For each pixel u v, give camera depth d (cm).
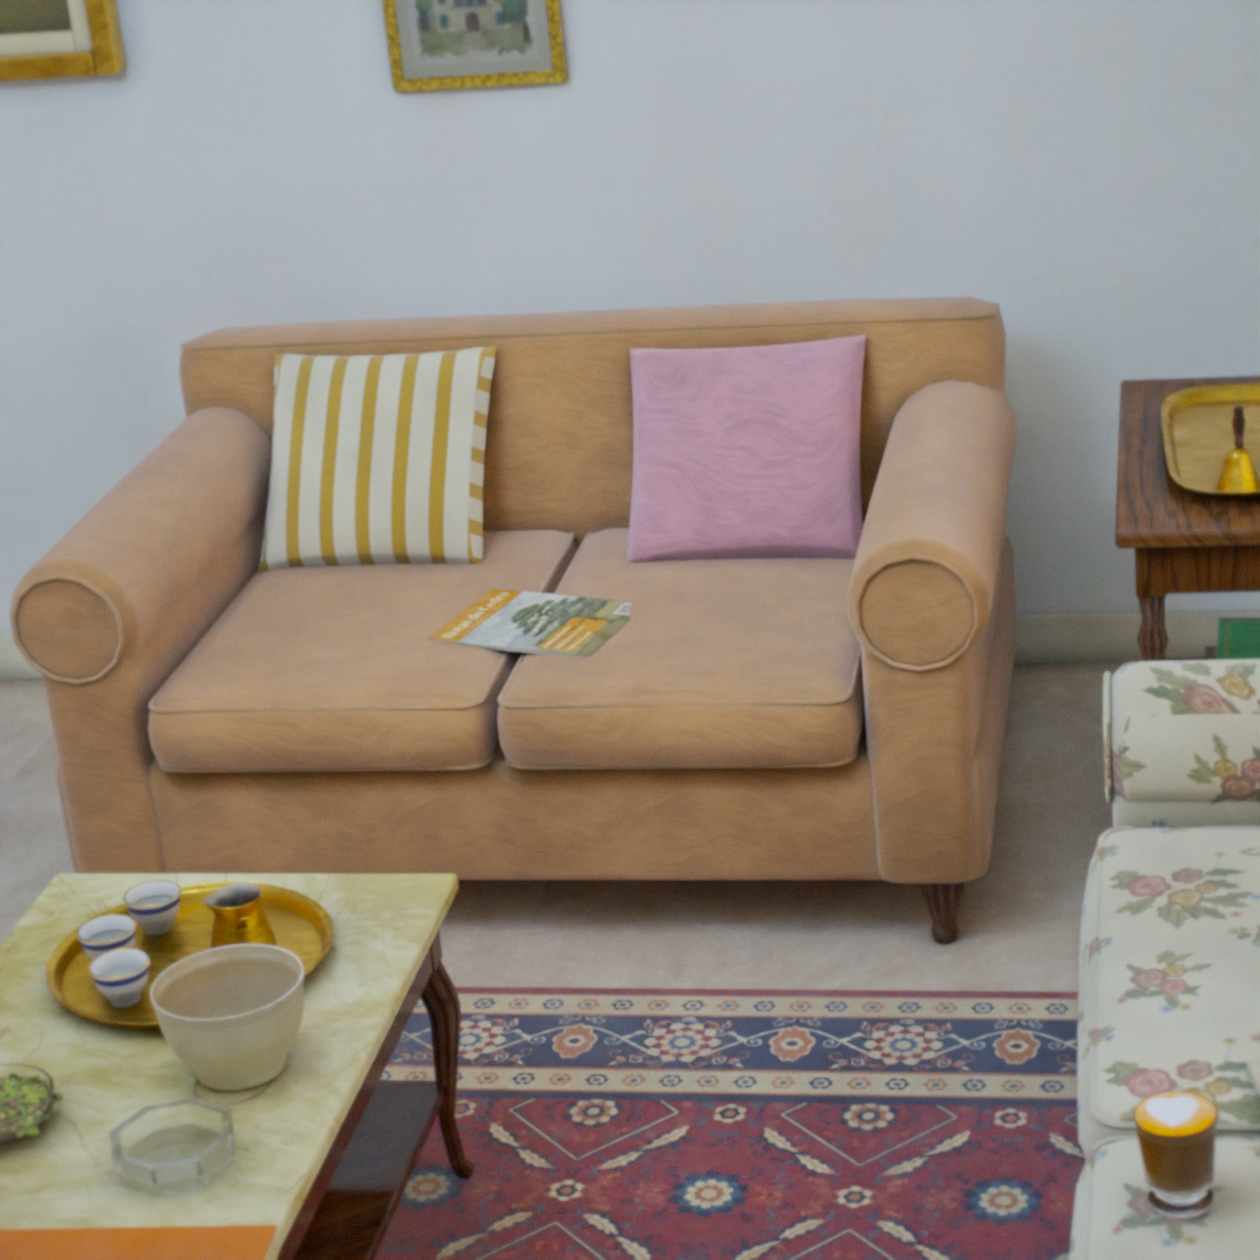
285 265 469.3
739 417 415.4
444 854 388.0
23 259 477.4
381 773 384.9
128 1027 294.5
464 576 417.6
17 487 495.3
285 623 406.3
